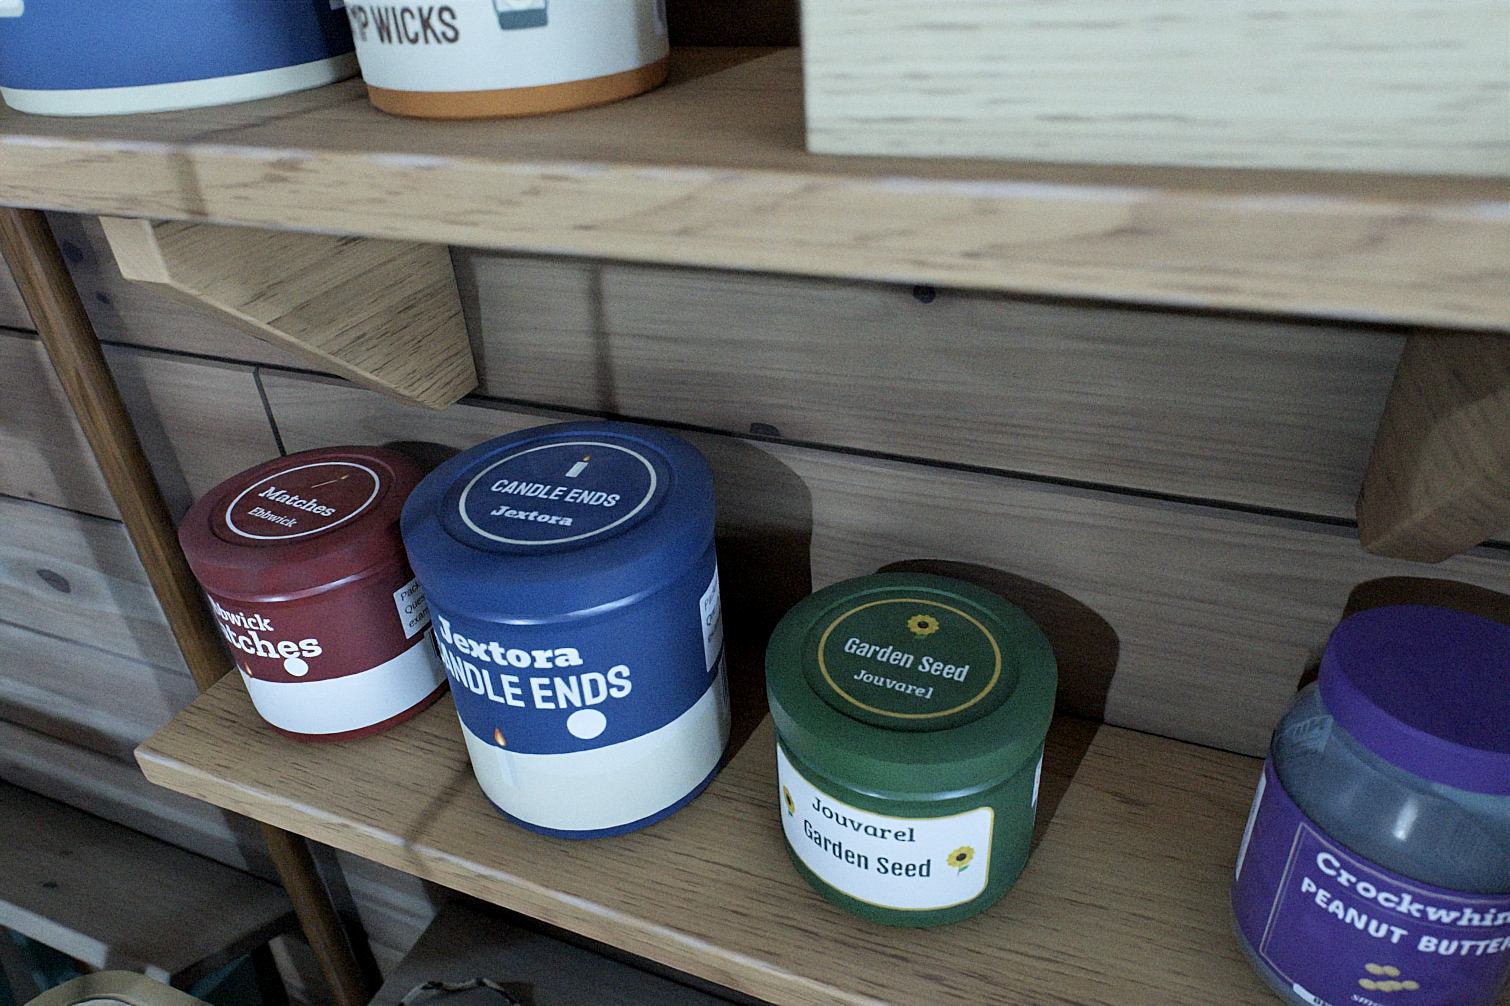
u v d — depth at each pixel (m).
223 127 0.286
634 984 0.717
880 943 0.368
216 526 0.442
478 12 0.259
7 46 0.305
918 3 0.196
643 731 0.392
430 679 0.483
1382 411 0.344
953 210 0.199
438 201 0.246
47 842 0.918
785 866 0.399
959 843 0.348
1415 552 0.320
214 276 0.352
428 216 0.249
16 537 0.758
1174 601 0.412
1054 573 0.427
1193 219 0.183
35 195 0.301
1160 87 0.188
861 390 0.418
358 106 0.303
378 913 0.854
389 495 0.457
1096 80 0.191
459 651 0.377
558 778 0.395
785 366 0.426
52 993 0.506
